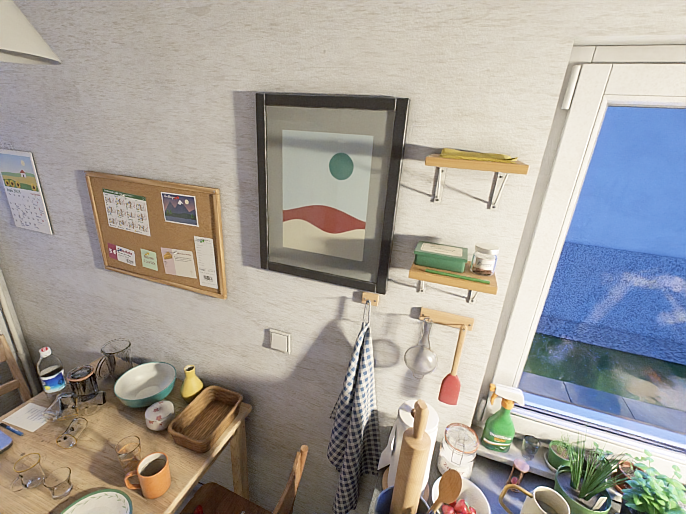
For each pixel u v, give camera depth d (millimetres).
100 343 1600
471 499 893
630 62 696
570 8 650
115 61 1052
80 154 1238
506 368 987
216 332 1295
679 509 759
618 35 639
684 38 629
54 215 1406
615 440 950
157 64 1004
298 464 1019
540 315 923
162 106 1046
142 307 1402
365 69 811
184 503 1669
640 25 624
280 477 1453
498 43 706
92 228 1349
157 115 1063
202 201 1099
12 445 1110
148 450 1122
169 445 1144
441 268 798
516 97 725
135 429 1194
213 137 1019
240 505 1257
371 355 1030
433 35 741
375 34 779
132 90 1065
